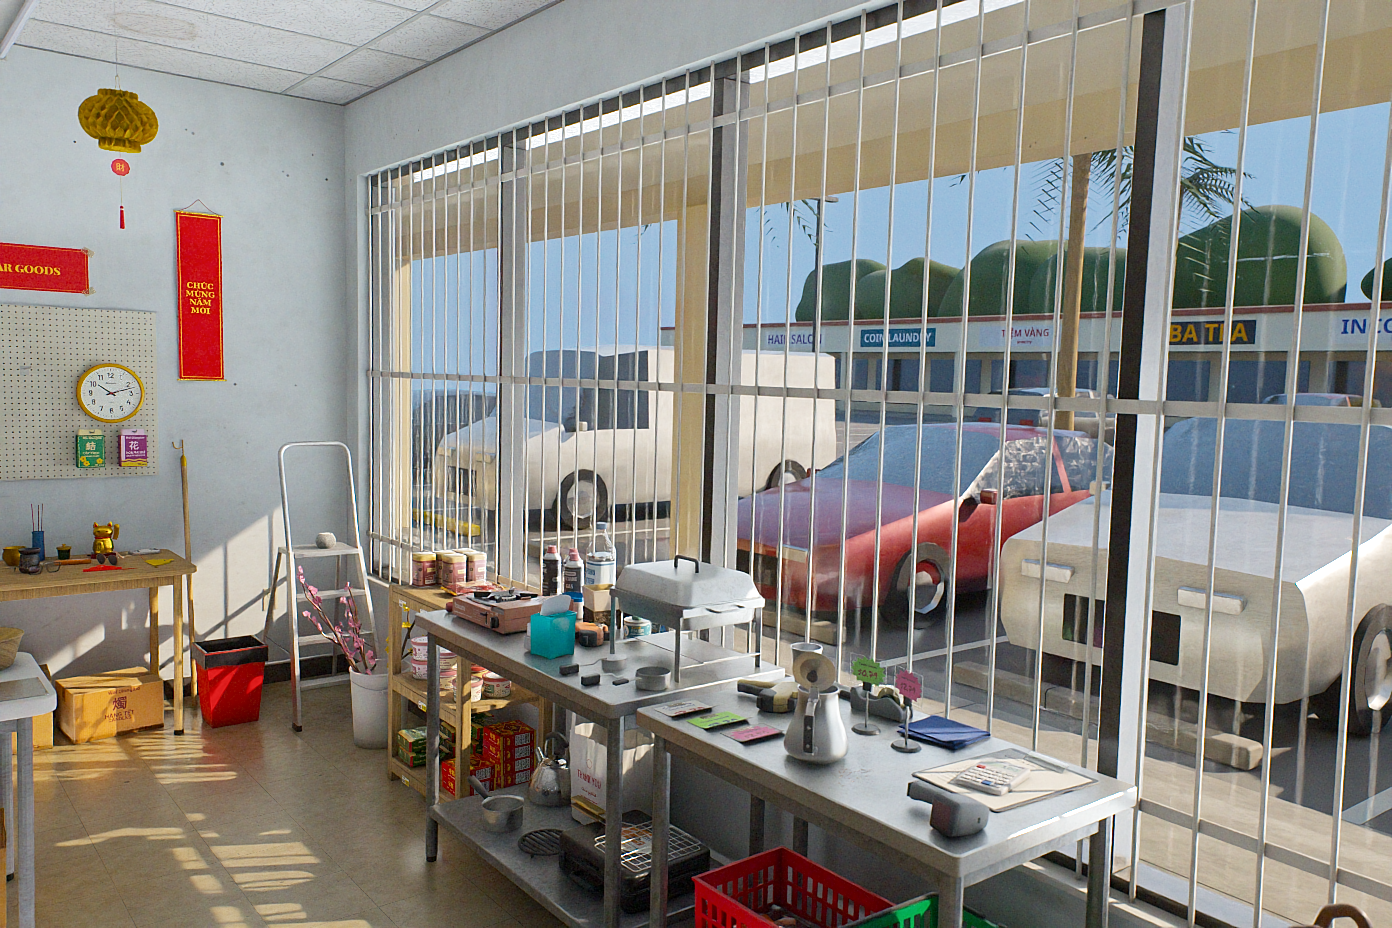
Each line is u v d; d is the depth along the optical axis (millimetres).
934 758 2365
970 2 2665
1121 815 2426
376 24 4335
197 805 4146
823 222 3019
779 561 3201
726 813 3388
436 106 4844
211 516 5470
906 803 2112
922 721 2576
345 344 5810
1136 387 2332
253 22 4370
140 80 5126
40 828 3933
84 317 5043
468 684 3897
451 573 4301
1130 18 2291
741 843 3336
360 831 3938
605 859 2817
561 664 3071
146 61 4999
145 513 5285
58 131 4945
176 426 5337
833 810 2121
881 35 2930
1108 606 2401
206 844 3817
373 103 5400
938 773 2264
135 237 5163
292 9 4189
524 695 4134
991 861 1947
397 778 4428
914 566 2797
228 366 5459
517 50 4258
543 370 4249
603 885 3051
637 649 3256
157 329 5250
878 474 2878
